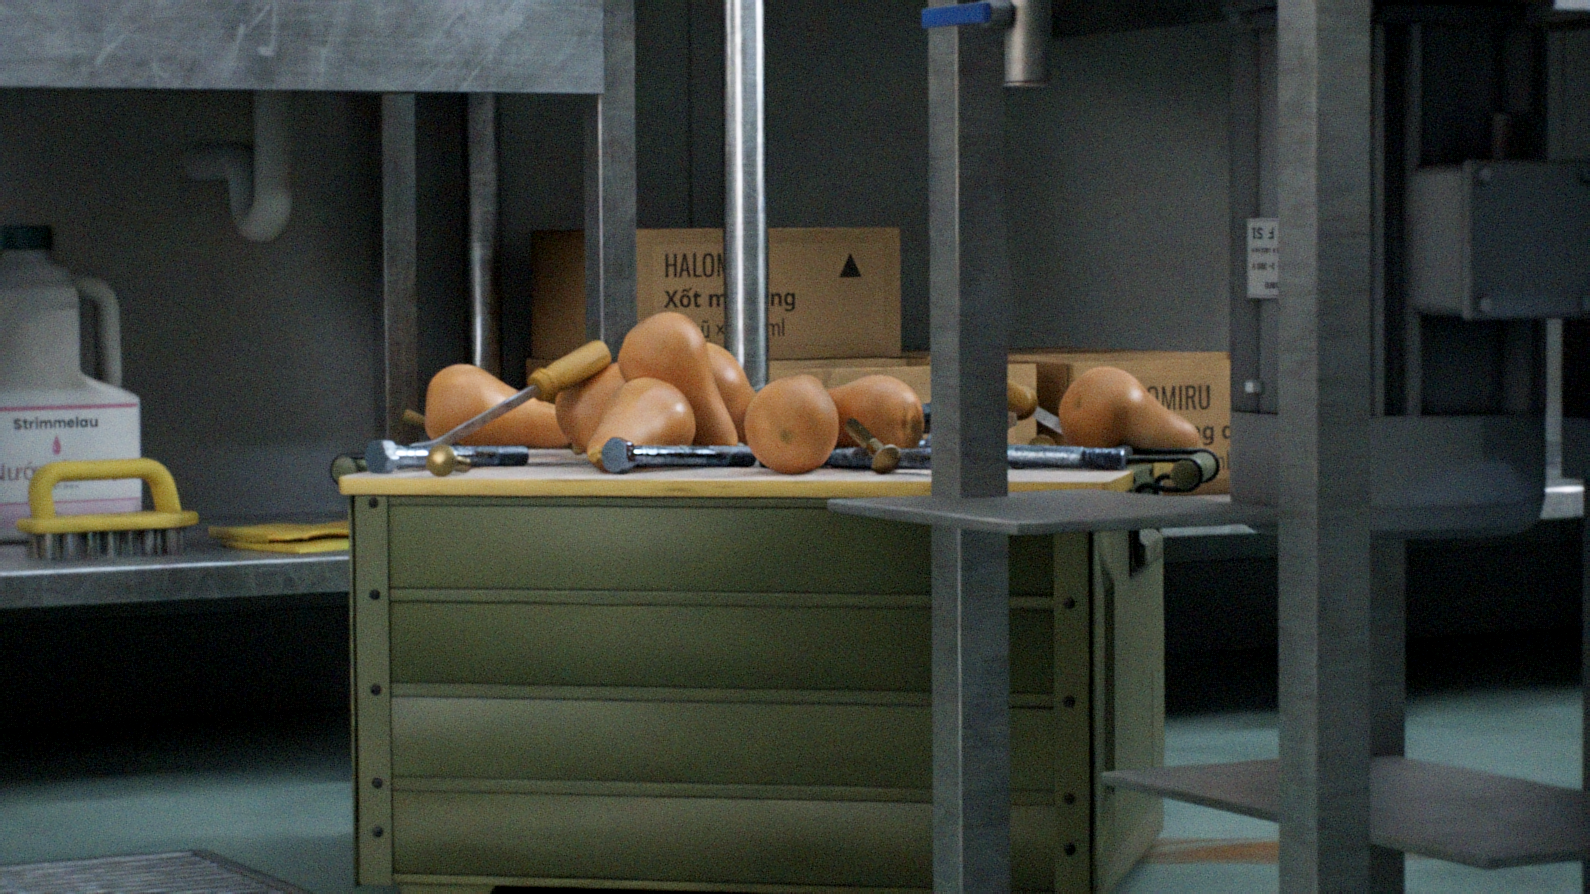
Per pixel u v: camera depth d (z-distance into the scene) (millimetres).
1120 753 2754
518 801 2771
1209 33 4449
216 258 3925
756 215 3450
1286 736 2116
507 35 3415
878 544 2706
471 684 2774
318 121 3968
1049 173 4362
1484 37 2319
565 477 2759
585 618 2753
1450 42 2308
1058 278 4373
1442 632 4629
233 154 3692
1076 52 4371
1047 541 2681
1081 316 4389
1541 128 2344
